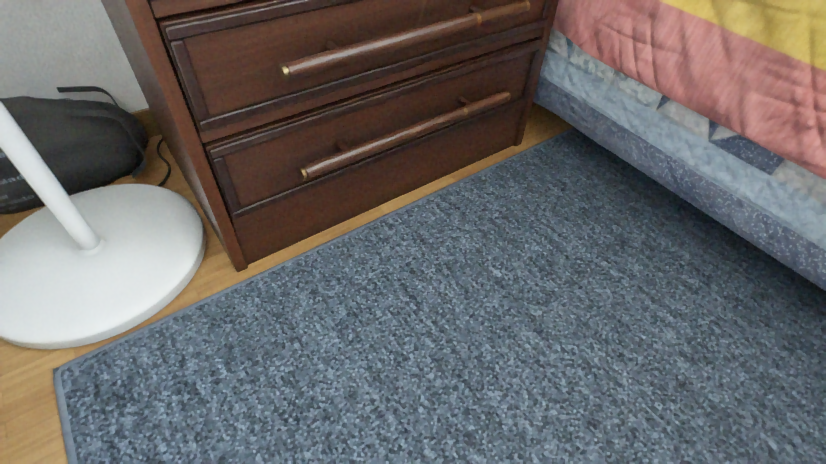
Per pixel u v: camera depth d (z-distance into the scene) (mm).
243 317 624
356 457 507
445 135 772
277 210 657
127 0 393
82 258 647
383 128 672
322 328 617
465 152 844
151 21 413
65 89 741
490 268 701
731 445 532
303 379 567
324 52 501
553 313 648
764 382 588
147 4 404
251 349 592
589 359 601
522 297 665
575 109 815
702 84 579
